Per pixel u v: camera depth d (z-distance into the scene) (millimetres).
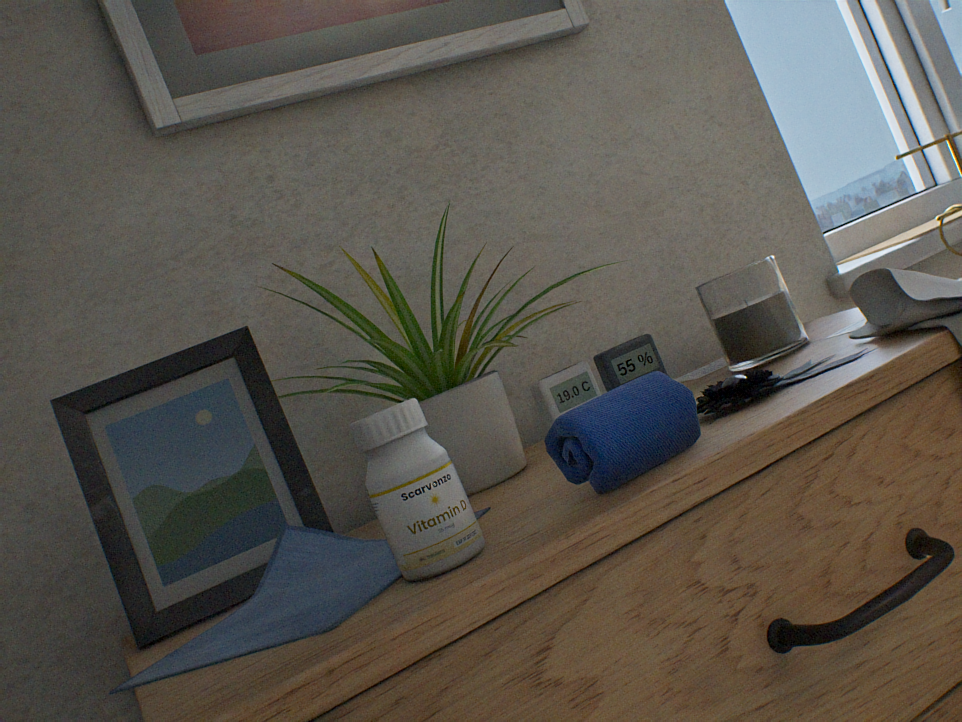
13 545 816
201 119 928
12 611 808
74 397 759
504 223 1065
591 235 1109
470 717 485
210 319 916
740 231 1199
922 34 1603
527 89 1108
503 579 493
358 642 460
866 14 1628
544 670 506
